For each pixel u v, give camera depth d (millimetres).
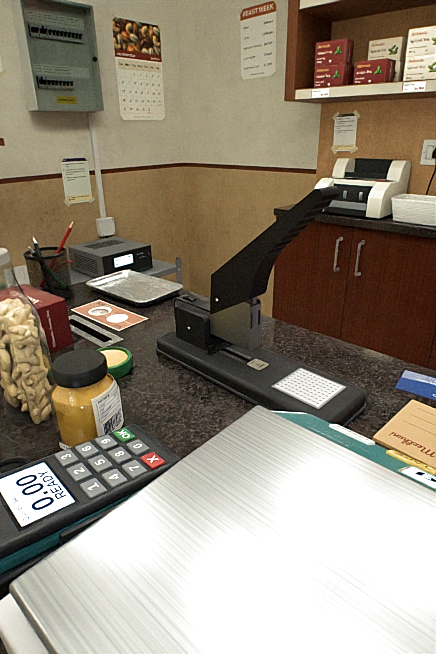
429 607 190
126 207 2314
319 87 1560
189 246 2732
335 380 523
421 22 1483
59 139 1938
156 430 475
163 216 2525
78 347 662
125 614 190
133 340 682
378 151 1733
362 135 1756
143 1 2045
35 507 309
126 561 214
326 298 1809
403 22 1520
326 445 292
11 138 1785
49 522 298
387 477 264
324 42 1538
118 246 2037
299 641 178
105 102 2052
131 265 2000
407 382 555
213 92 2212
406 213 1486
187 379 572
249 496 252
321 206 420
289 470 271
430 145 1591
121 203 2283
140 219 2406
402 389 540
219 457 283
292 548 220
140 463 368
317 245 1755
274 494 253
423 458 421
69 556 217
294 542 223
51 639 180
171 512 242
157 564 212
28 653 192
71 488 332
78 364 414
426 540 222
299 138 1968
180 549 220
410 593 196
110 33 1970
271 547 220
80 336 698
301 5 1502
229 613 190
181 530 231
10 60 1696
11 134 1780
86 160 2064
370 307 1682
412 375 571
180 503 248
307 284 1853
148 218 2447
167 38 2203
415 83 1341
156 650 176
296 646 177
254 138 2134
